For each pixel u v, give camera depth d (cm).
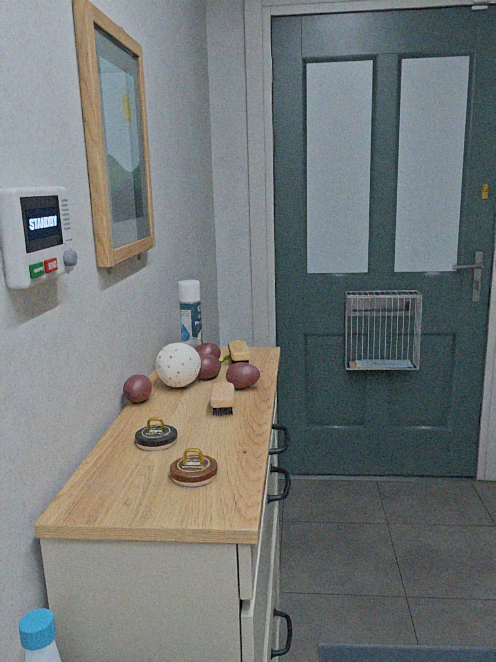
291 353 272.5
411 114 243.5
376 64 238.3
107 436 106.3
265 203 253.8
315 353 272.1
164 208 163.6
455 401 271.5
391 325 253.3
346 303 257.0
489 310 258.4
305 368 274.7
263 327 268.0
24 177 80.7
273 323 267.7
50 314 88.8
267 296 264.3
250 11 234.9
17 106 78.8
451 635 184.6
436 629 187.3
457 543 231.0
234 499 83.8
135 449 100.7
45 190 80.3
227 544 78.7
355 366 261.8
